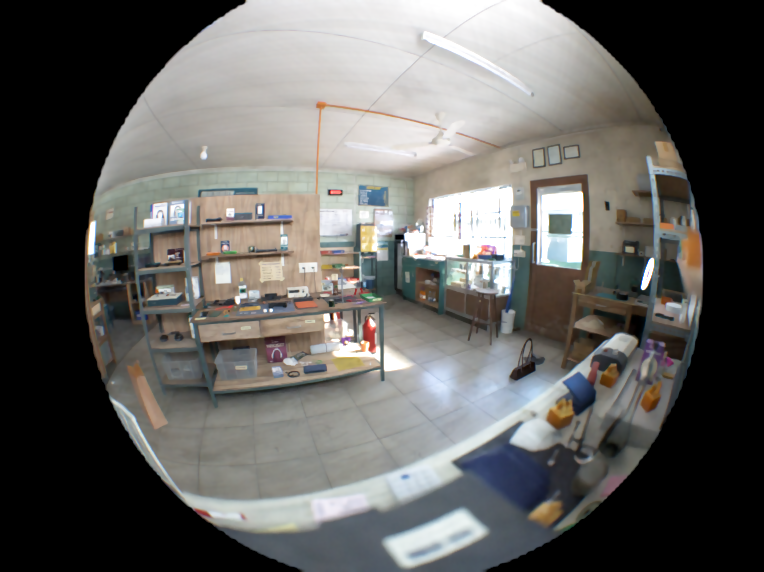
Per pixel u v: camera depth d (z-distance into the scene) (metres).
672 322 0.707
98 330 1.274
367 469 1.188
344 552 0.144
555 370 2.152
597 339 2.209
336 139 3.287
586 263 2.463
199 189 3.710
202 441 1.137
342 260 5.188
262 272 2.186
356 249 5.099
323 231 4.937
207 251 1.923
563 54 1.061
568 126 2.271
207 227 1.897
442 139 2.483
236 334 1.606
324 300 2.127
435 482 0.401
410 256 4.900
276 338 2.137
